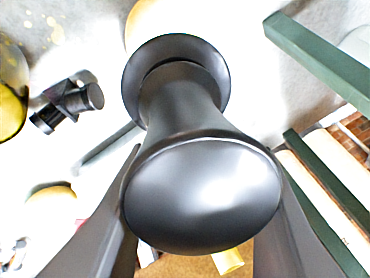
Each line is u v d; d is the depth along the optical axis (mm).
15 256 473
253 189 53
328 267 52
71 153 349
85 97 244
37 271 603
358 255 1597
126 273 75
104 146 363
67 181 391
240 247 485
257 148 52
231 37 303
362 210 407
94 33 241
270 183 55
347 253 403
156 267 538
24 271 576
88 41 244
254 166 52
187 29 218
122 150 331
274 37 294
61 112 256
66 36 233
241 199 52
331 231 426
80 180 346
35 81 254
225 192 51
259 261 76
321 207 1817
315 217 447
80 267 51
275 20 291
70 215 379
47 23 220
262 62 354
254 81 378
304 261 52
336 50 237
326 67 234
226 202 51
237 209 53
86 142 344
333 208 1809
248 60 341
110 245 57
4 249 473
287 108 468
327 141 2025
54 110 252
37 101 272
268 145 552
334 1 319
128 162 73
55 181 381
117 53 265
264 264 72
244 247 482
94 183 395
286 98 442
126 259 73
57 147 331
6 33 214
